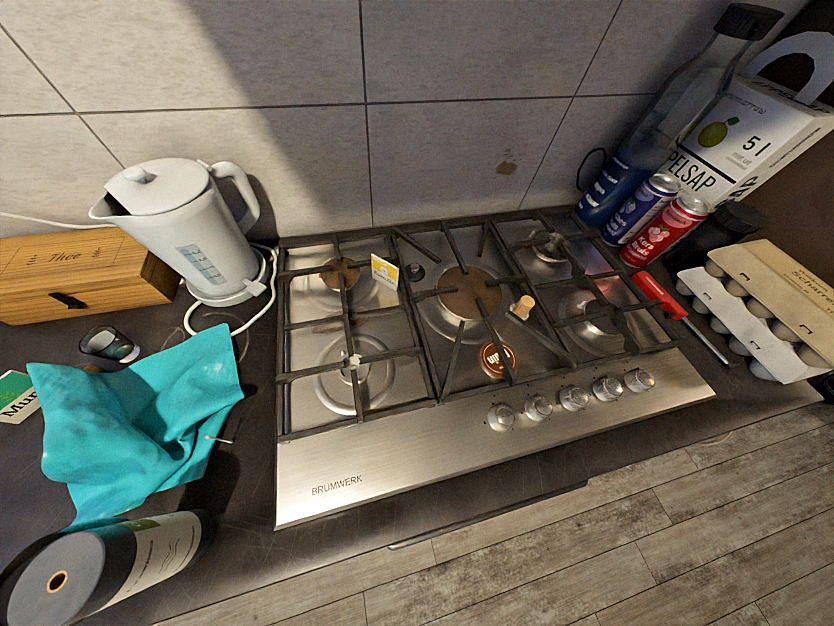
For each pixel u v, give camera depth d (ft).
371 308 1.744
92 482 1.133
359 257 1.970
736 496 3.914
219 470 1.250
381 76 1.376
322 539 1.142
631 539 3.571
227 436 1.326
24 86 1.118
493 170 2.014
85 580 0.672
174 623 2.934
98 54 1.093
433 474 1.272
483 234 1.983
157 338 1.573
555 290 1.920
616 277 2.024
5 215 1.437
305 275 1.719
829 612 3.307
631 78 1.686
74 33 1.036
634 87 1.739
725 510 3.812
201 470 1.184
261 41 1.171
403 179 1.898
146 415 1.298
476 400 1.470
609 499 3.797
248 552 1.107
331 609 3.062
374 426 1.368
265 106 1.370
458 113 1.615
